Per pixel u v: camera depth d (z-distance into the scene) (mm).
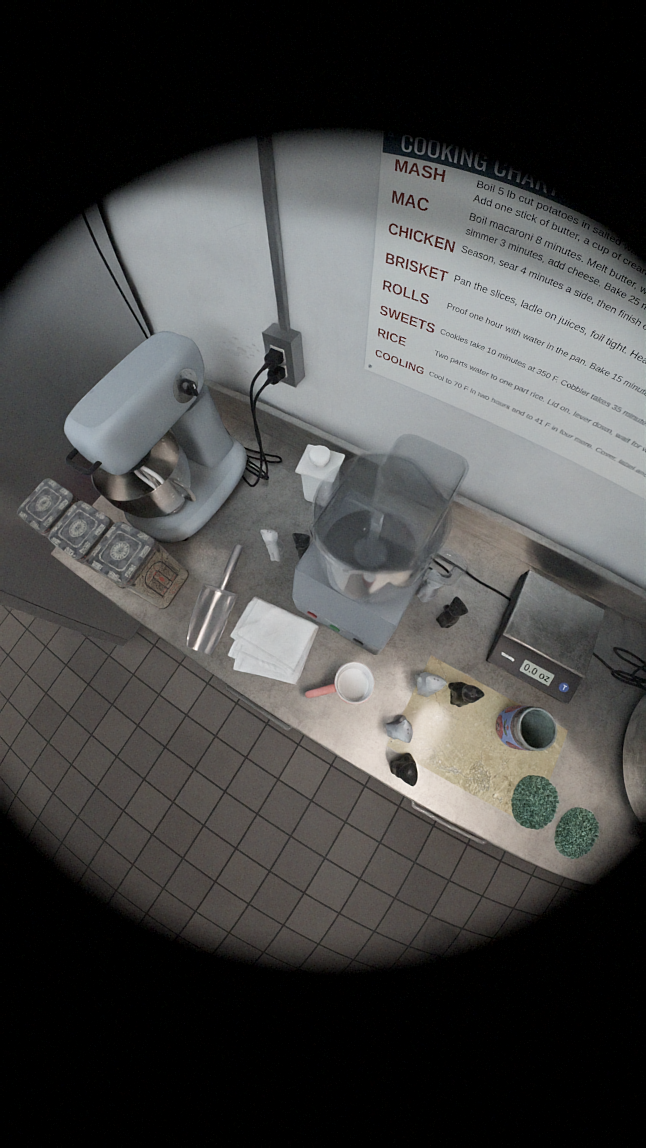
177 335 684
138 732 1512
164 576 766
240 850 1338
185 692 1583
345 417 853
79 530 699
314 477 809
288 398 905
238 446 959
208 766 1465
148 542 688
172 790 1423
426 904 1253
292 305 660
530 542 800
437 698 751
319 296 615
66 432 612
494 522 812
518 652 752
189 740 1504
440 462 809
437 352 587
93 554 678
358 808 1406
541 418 582
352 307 601
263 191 477
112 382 636
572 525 743
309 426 909
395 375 673
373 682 693
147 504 748
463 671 773
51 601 1059
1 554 838
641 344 404
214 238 607
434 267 474
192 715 1545
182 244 650
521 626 759
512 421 619
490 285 455
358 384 746
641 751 620
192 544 891
